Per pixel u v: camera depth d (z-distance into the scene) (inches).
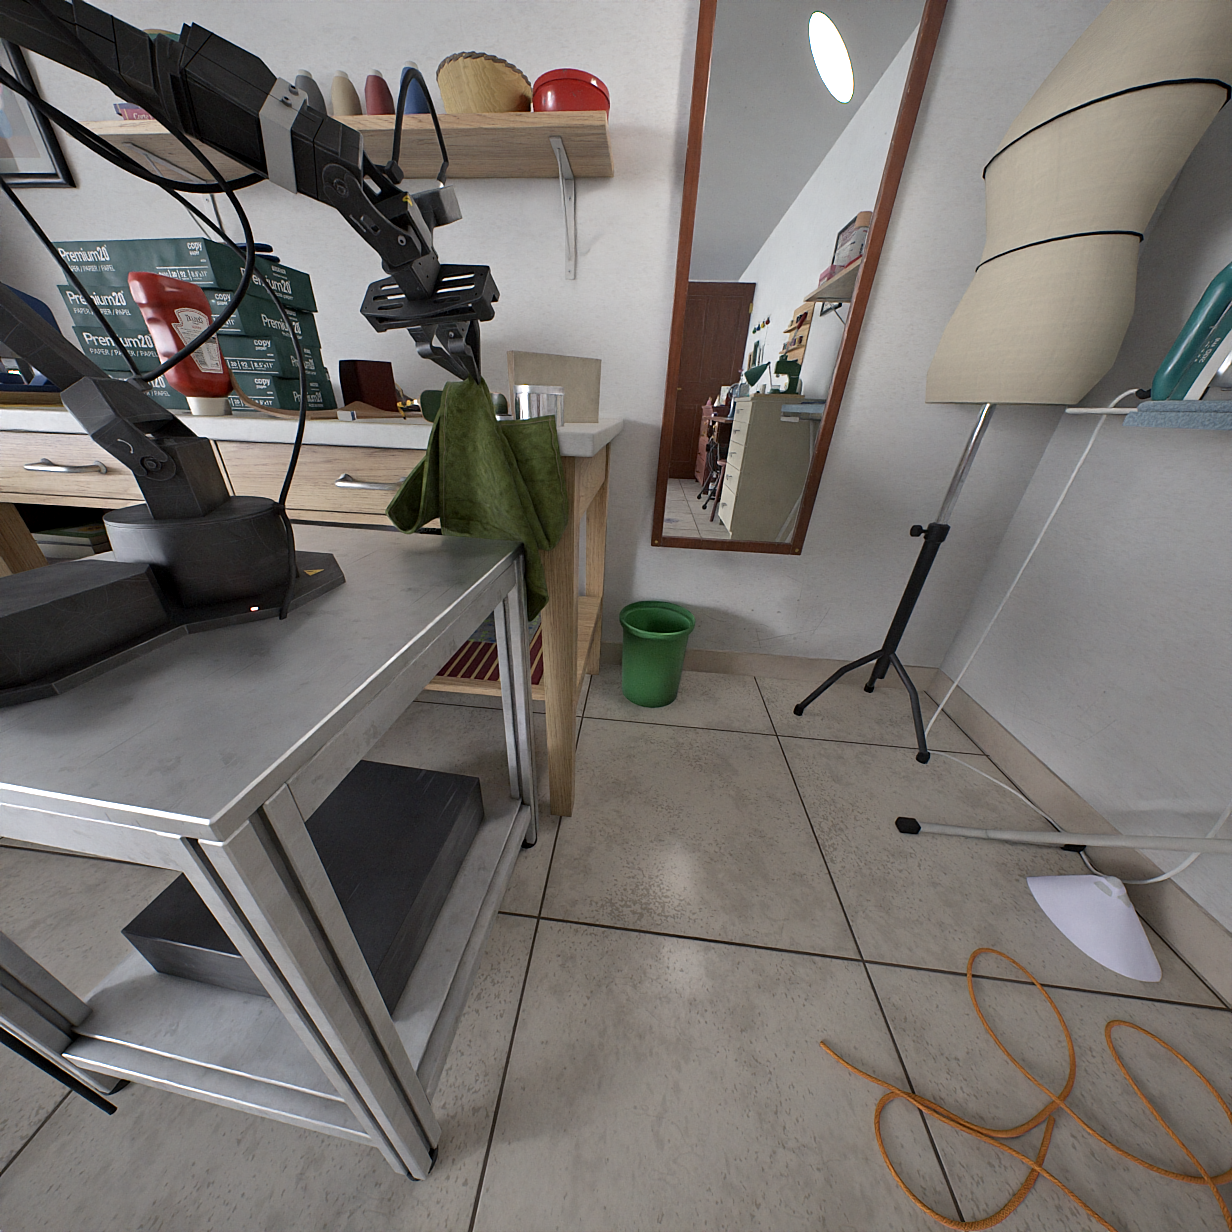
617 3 32.77
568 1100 22.62
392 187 14.95
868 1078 23.57
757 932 30.17
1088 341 28.07
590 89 30.73
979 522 47.18
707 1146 21.36
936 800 41.02
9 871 32.31
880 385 42.30
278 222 41.35
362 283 42.94
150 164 37.80
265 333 30.21
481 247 40.58
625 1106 22.49
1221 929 27.96
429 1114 19.29
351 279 42.88
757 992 27.07
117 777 8.76
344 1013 12.44
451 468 22.13
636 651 49.01
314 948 10.94
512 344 44.02
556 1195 19.90
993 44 31.77
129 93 10.92
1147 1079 24.05
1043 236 28.48
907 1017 26.18
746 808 39.51
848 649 56.04
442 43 34.71
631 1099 22.72
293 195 40.27
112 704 10.77
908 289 38.72
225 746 9.62
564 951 28.76
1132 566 34.94
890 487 46.49
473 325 19.17
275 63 36.28
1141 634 33.96
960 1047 25.02
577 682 36.16
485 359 44.91
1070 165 26.45
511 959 28.25
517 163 35.58
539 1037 24.83
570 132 31.26
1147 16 23.05
